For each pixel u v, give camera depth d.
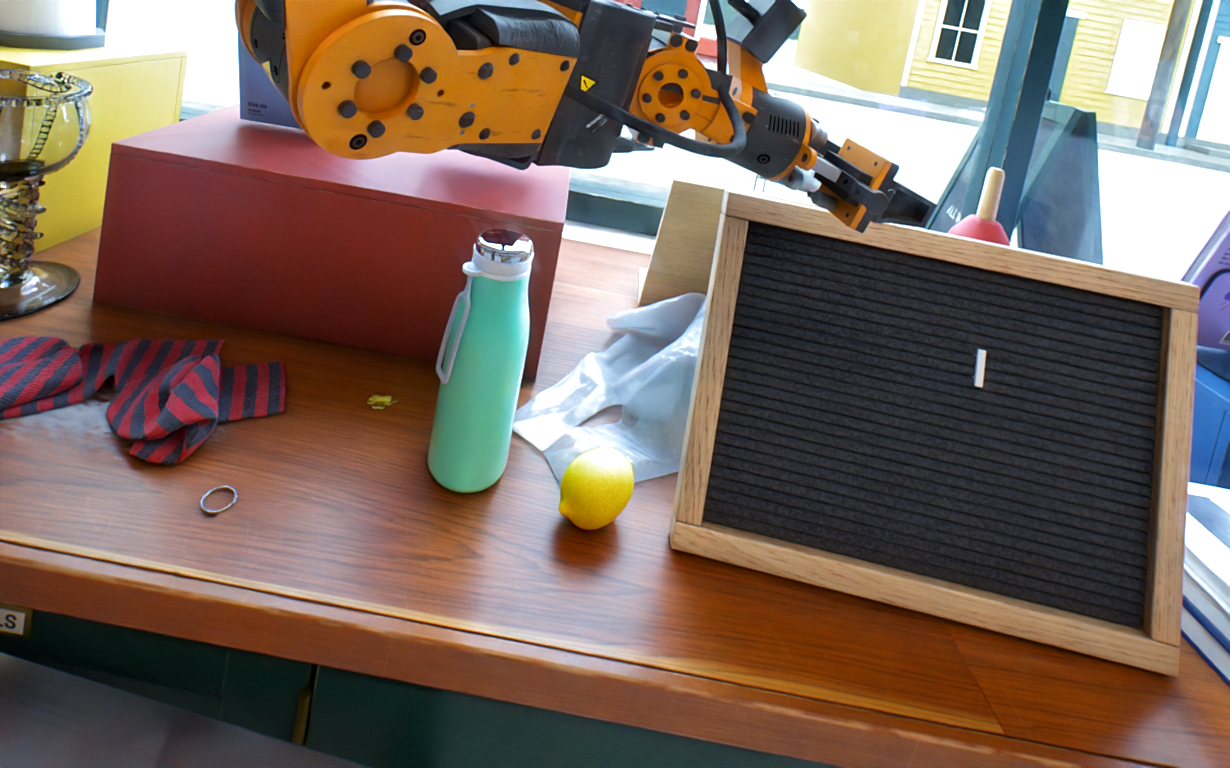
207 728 0.398
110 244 0.683
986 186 0.900
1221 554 0.514
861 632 0.462
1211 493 0.592
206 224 0.680
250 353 0.648
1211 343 0.787
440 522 0.491
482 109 0.244
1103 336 0.511
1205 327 0.777
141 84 0.875
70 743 0.379
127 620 0.407
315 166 0.712
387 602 0.423
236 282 0.685
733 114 0.331
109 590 0.406
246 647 0.406
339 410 0.591
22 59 0.727
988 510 0.497
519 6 0.260
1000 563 0.491
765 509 0.506
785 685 0.415
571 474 0.510
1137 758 0.409
